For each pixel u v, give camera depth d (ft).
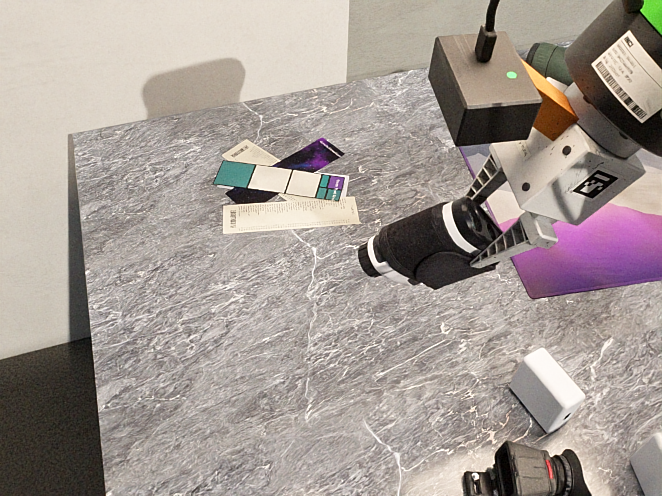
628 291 3.052
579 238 3.261
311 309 2.961
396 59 5.574
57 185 4.756
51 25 3.840
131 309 2.948
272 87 4.706
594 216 3.365
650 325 2.926
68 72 4.103
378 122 3.870
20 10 3.716
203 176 3.539
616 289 3.059
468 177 3.561
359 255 1.702
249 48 4.395
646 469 2.377
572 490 2.266
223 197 3.433
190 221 3.315
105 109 4.396
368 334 2.875
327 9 4.359
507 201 3.430
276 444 2.532
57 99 4.223
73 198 4.898
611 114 1.188
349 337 2.863
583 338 2.875
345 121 3.872
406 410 2.635
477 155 3.672
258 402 2.650
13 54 3.900
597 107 1.199
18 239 5.034
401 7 5.184
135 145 3.703
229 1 4.087
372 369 2.758
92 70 4.146
